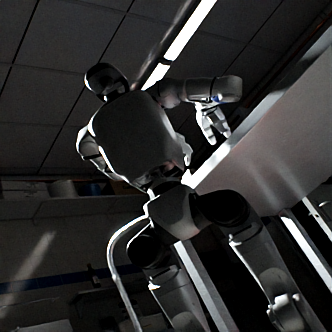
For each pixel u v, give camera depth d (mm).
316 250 1774
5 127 3406
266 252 991
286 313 879
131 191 4149
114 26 2994
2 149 3607
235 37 3554
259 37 3665
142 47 3261
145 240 1081
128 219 4254
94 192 3952
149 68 3480
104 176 4519
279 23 3609
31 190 3592
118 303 3535
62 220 3865
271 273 977
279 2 3399
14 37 2756
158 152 1140
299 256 3837
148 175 1177
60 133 3726
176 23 3187
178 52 3339
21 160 3824
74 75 3235
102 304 3461
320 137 1413
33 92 3217
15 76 3025
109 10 2863
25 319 3072
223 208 1037
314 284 3712
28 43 2837
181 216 1051
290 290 964
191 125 4396
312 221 5258
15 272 3296
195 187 1366
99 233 3962
